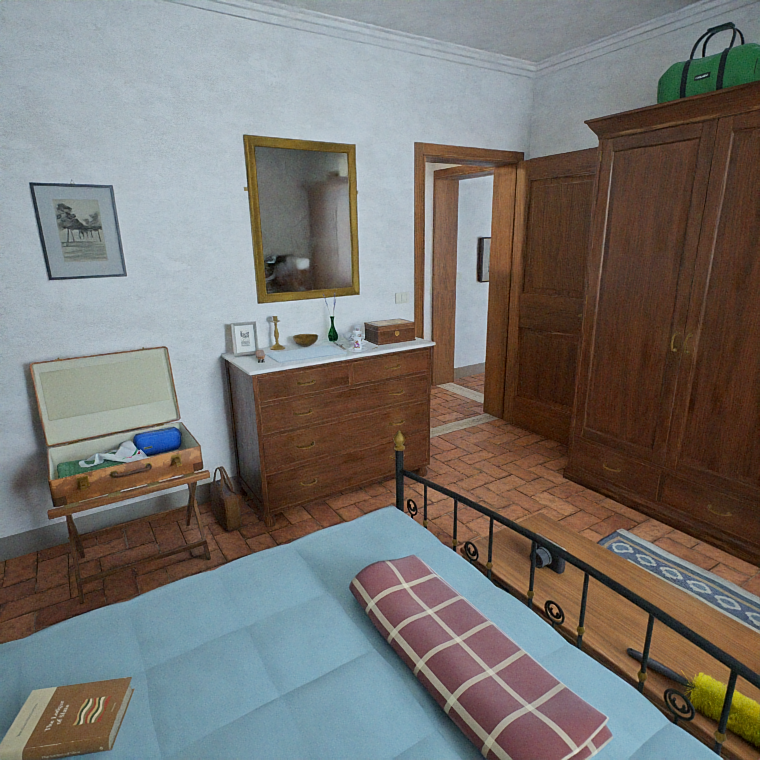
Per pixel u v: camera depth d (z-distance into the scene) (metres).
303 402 2.735
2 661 1.228
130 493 2.221
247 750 0.998
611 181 2.737
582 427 3.151
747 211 2.227
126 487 2.235
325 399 2.806
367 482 3.104
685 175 2.415
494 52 3.374
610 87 3.251
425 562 1.557
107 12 2.298
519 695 1.040
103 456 2.303
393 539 1.677
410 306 3.591
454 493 1.634
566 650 1.230
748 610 2.138
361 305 3.371
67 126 2.314
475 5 2.676
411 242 3.471
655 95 3.029
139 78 2.419
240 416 2.886
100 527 2.795
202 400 2.939
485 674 1.091
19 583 2.406
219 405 3.001
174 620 1.339
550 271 3.672
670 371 2.628
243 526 2.838
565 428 3.783
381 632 1.246
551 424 3.890
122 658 1.227
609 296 2.850
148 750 1.009
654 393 2.722
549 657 1.208
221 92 2.623
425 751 0.994
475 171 4.343
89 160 2.387
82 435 2.513
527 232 3.795
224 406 3.019
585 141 3.458
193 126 2.589
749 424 2.359
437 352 5.296
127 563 2.535
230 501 2.735
